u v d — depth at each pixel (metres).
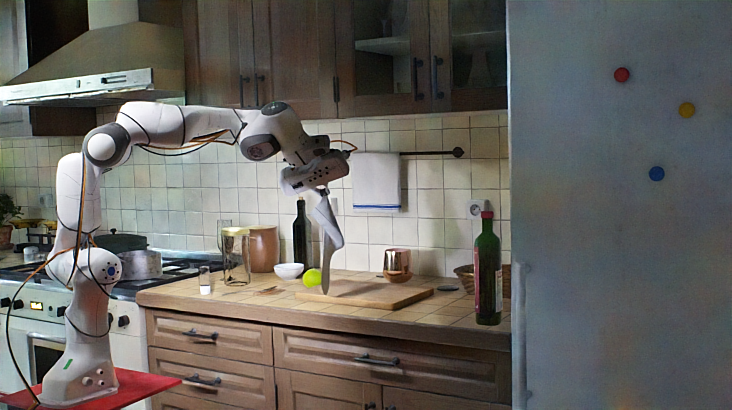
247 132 1.938
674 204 1.504
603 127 1.565
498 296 1.837
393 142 2.585
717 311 1.479
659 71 1.495
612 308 1.590
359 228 2.691
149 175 3.234
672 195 1.505
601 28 1.548
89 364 1.878
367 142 2.640
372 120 2.600
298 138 1.947
